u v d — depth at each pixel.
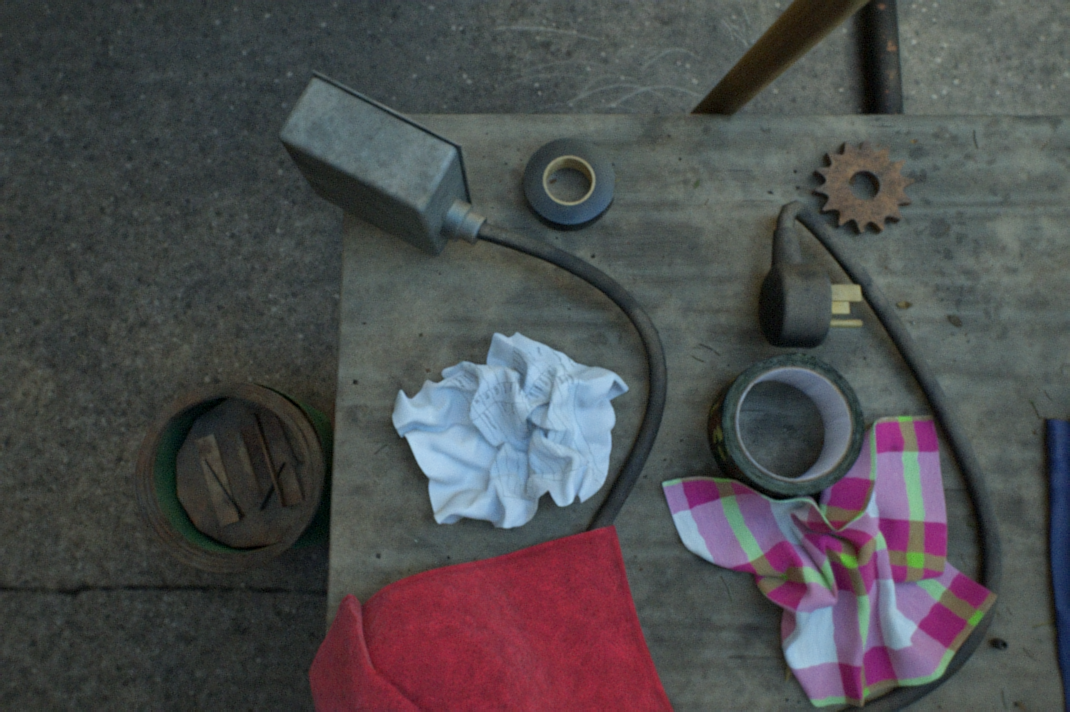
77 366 1.720
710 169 0.734
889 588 0.651
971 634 0.656
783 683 0.664
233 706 1.609
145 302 1.741
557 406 0.662
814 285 0.650
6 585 1.649
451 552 0.683
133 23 1.844
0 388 1.714
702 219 0.727
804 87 1.807
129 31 1.841
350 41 1.833
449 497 0.681
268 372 1.715
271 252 1.756
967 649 0.654
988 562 0.666
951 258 0.719
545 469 0.676
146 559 1.655
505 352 0.694
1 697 1.615
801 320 0.651
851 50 1.820
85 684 1.618
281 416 1.348
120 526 1.666
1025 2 1.835
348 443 0.698
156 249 1.759
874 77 1.762
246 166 1.788
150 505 1.333
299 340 1.725
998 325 0.710
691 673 0.666
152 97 1.815
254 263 1.753
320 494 1.330
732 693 0.663
